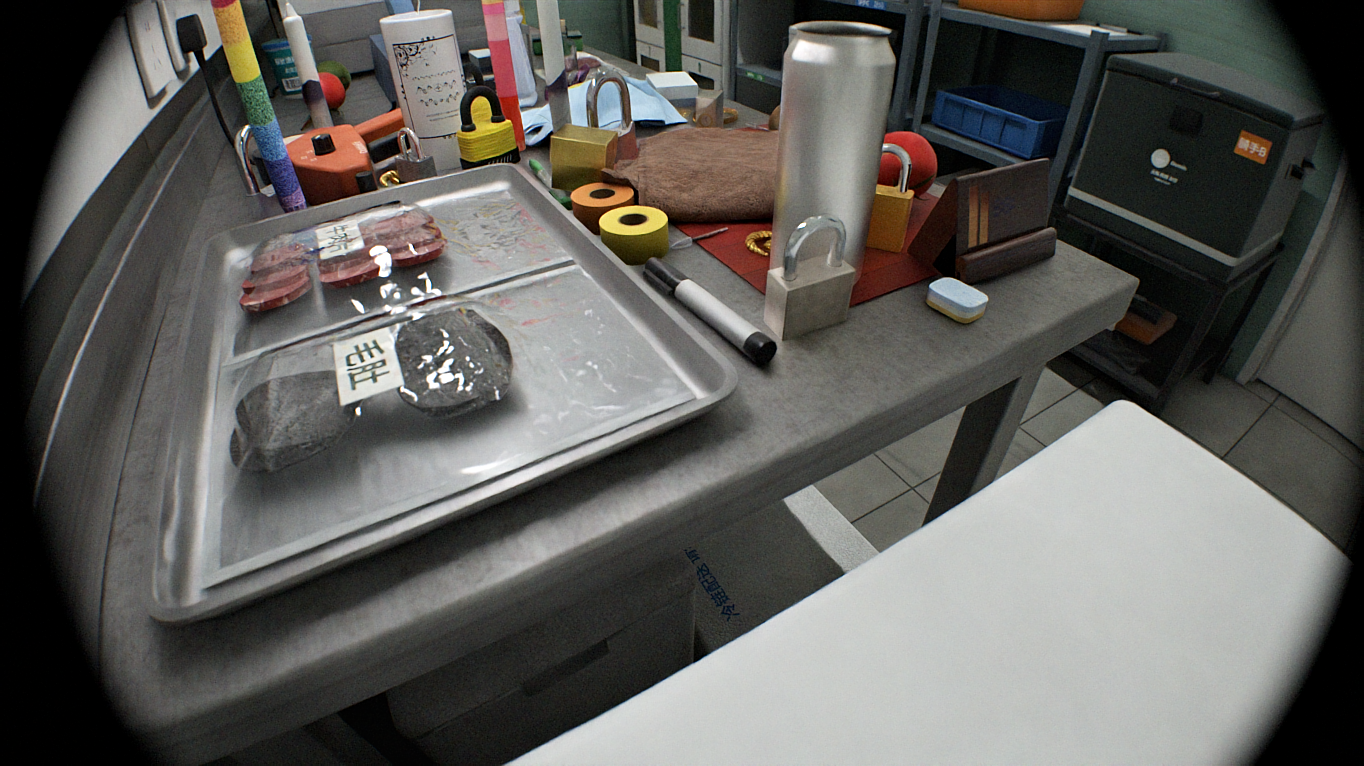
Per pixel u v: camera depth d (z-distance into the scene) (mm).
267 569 243
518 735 508
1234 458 1413
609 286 423
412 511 270
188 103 706
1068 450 329
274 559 247
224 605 208
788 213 382
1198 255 1246
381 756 374
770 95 3018
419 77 573
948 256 425
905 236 490
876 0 1916
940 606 257
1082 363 1740
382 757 375
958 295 393
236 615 226
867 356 363
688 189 515
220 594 210
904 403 336
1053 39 1462
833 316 384
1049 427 1525
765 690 230
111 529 256
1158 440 333
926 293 421
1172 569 264
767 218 520
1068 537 283
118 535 254
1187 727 205
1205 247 1226
